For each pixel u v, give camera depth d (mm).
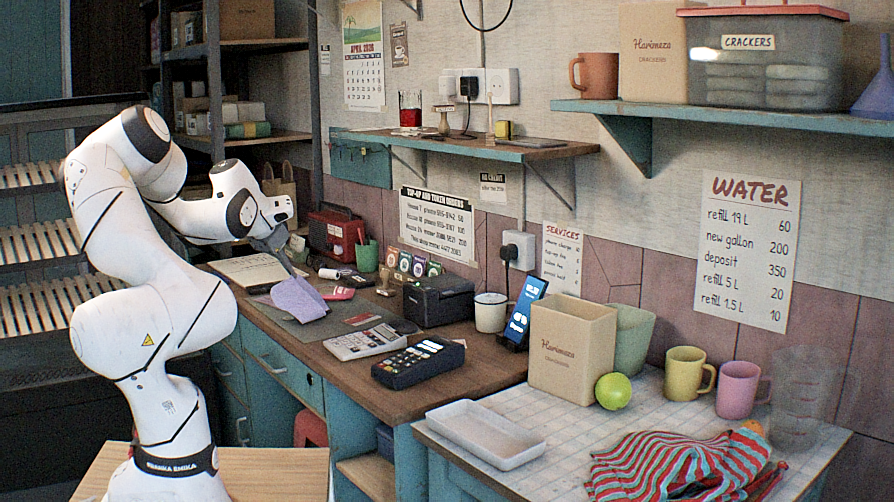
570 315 1175
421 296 1603
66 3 3151
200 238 1436
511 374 1332
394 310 1748
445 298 1620
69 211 3340
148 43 3414
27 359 1973
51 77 3223
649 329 1254
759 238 1085
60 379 1793
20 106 1952
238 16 2316
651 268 1315
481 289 1796
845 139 925
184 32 2658
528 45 1559
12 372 1832
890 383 846
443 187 1897
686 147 1218
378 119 2147
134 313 846
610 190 1394
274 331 1620
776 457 881
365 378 1347
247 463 1119
